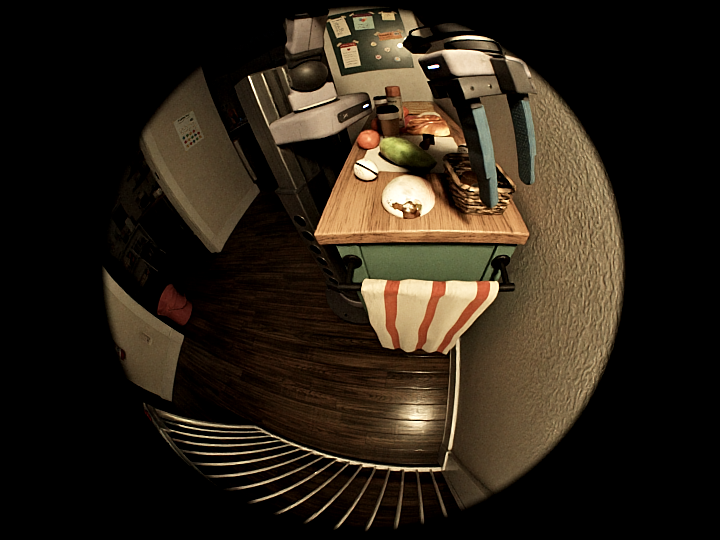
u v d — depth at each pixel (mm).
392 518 372
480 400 437
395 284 357
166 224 1930
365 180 411
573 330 144
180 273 1843
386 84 978
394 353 987
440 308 396
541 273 246
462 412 569
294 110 400
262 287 1412
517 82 67
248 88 319
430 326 484
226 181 1812
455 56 71
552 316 203
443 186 355
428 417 758
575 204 139
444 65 84
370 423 794
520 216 279
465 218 298
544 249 235
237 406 902
